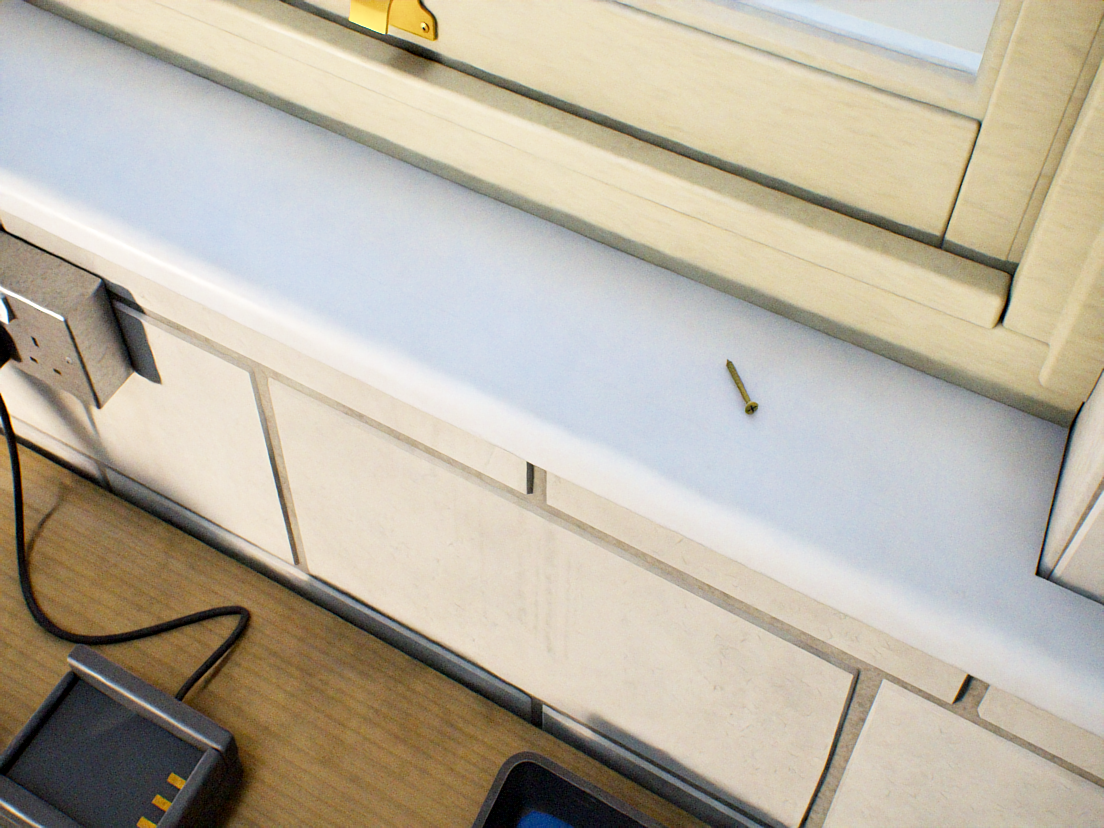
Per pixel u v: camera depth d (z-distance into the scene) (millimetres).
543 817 859
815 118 588
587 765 889
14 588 977
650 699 807
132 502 1045
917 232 601
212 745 834
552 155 657
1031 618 538
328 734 902
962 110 555
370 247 679
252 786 878
